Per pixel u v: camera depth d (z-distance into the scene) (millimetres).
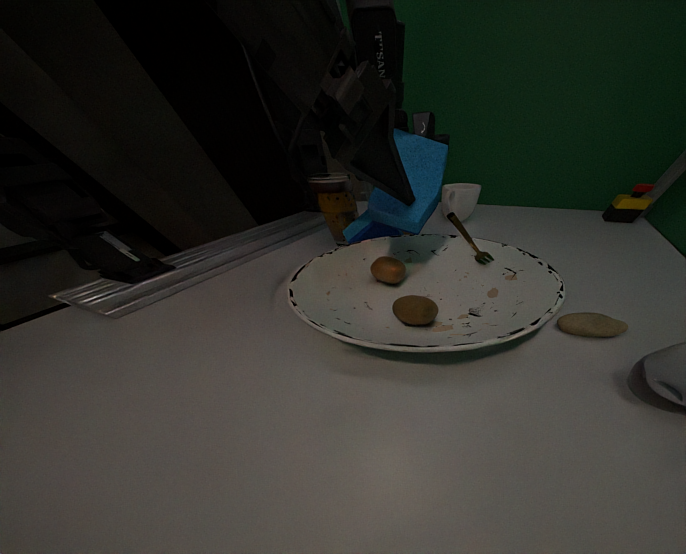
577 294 285
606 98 410
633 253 375
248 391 186
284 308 274
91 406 178
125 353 221
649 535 116
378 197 204
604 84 397
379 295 261
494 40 390
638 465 140
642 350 212
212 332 243
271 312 268
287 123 358
